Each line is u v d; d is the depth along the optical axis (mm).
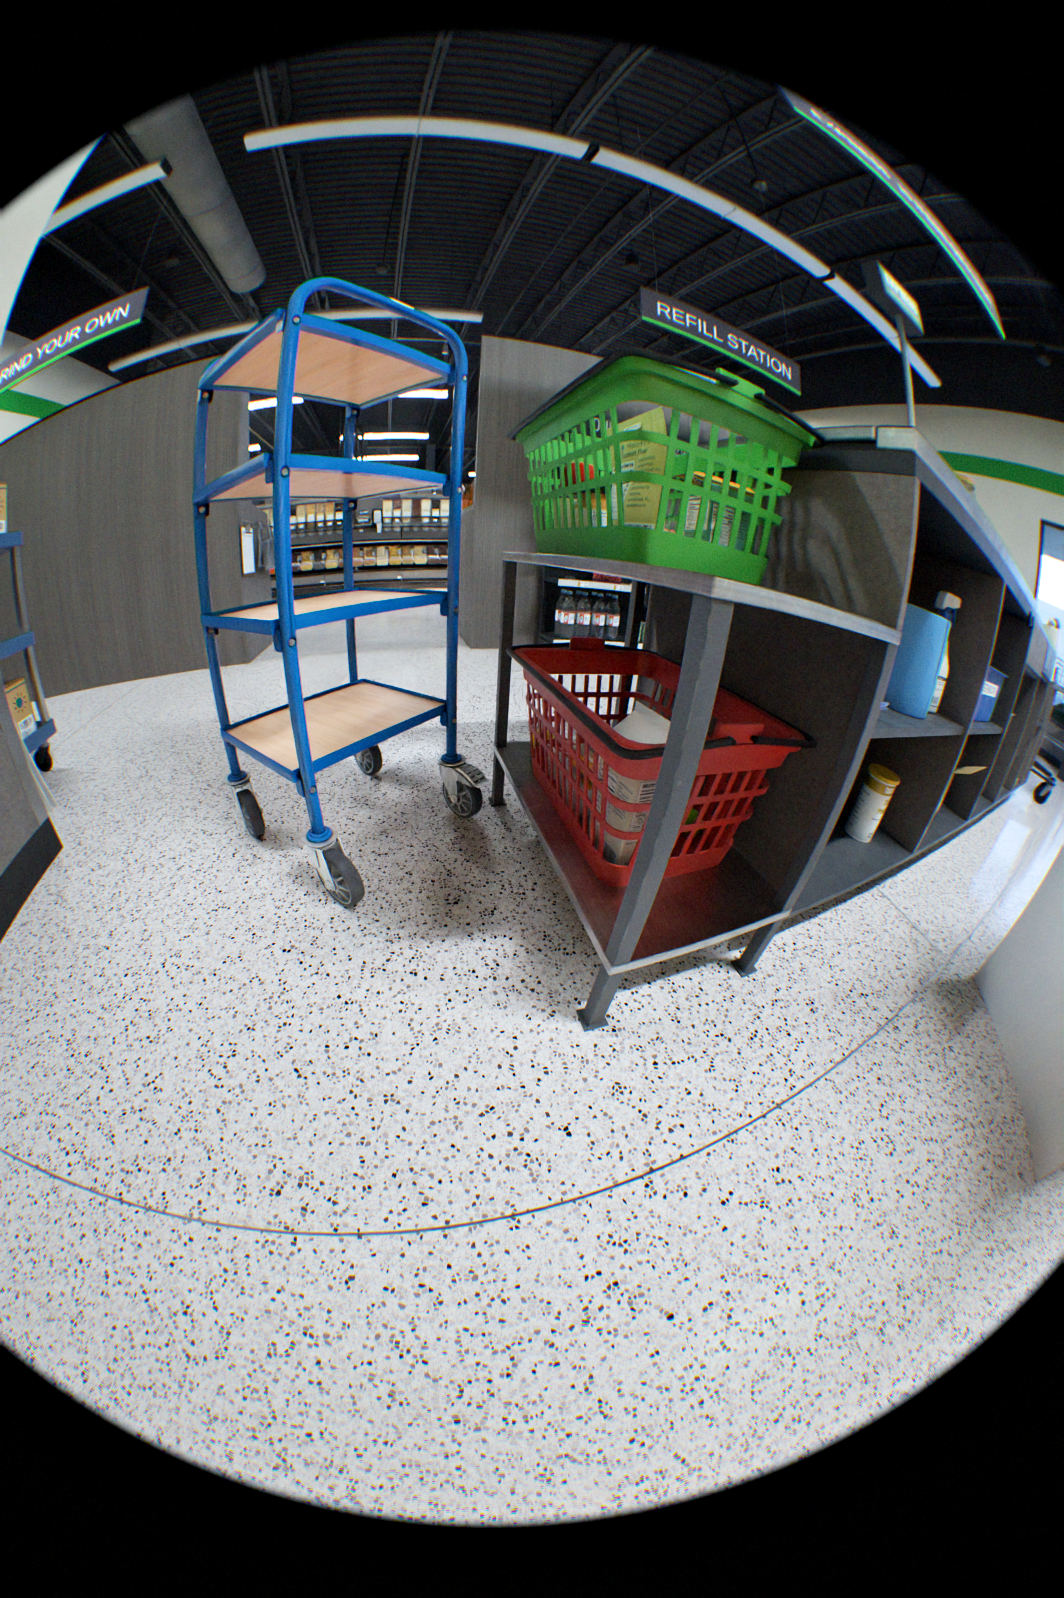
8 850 562
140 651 2068
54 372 1675
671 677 822
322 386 593
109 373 2734
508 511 2238
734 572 485
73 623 1813
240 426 1633
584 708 546
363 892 734
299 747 630
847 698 462
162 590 1945
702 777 511
